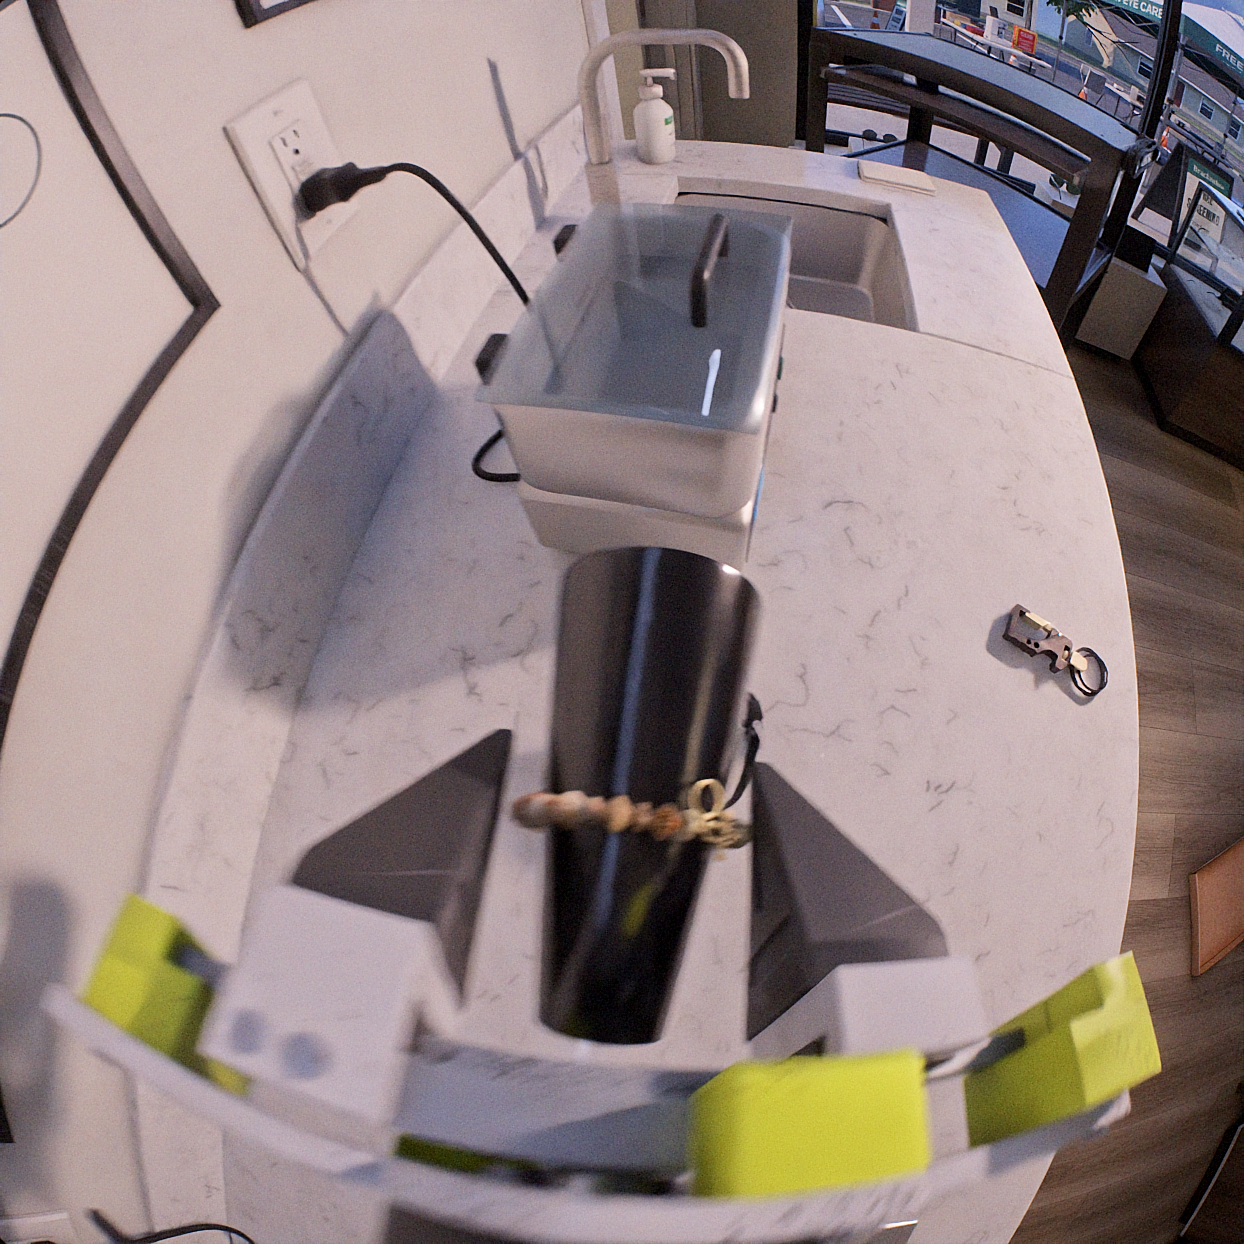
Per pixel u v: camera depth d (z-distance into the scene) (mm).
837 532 384
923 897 286
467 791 102
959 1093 228
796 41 1083
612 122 716
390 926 61
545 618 381
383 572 409
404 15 244
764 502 399
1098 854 274
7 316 106
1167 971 810
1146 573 1247
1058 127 506
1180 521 1295
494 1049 62
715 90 1338
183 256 190
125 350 183
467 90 369
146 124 127
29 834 156
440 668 374
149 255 173
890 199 572
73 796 189
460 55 333
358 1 196
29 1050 107
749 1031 87
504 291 534
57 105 66
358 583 408
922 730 326
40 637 170
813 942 76
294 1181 223
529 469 306
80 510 178
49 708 176
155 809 248
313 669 384
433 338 453
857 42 647
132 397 193
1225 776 974
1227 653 1106
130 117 115
